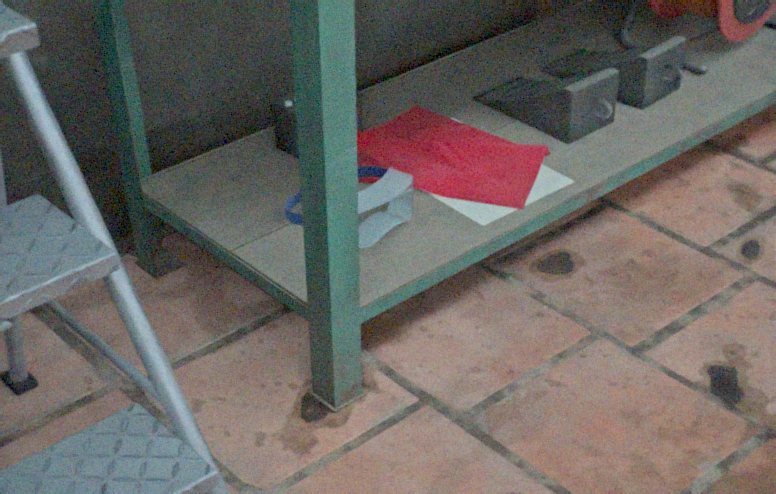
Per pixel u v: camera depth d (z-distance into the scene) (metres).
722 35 2.016
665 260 1.871
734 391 1.634
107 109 1.771
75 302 1.786
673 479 1.503
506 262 1.867
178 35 1.788
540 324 1.747
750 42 2.138
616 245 1.903
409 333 1.730
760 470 1.516
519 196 1.738
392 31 2.089
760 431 1.574
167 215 1.712
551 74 2.034
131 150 1.690
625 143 1.859
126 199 1.884
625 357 1.688
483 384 1.644
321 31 1.231
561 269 1.852
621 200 2.007
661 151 1.846
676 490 1.489
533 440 1.558
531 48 2.118
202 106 1.890
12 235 1.153
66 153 1.154
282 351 1.698
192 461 1.214
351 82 1.299
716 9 2.007
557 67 2.041
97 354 1.695
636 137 1.874
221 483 1.265
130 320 1.202
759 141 2.160
